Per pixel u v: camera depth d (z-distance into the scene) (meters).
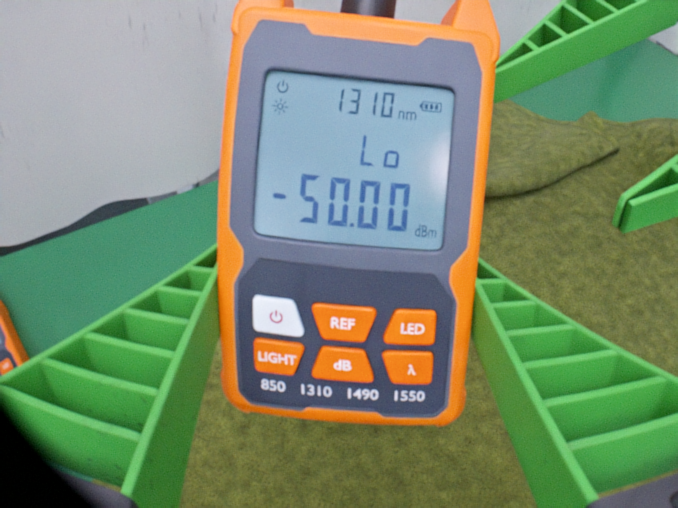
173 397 0.063
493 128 0.537
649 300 0.365
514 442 0.080
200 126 0.386
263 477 0.205
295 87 0.113
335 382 0.104
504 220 0.426
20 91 0.254
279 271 0.106
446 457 0.241
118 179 0.351
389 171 0.116
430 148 0.118
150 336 0.082
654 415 0.081
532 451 0.071
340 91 0.116
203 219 0.370
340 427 0.248
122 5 0.291
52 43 0.268
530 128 0.545
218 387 0.249
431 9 0.519
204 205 0.383
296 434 0.236
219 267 0.104
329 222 0.111
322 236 0.110
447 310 0.113
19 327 0.224
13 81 0.246
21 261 0.271
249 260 0.105
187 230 0.356
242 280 0.104
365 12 0.124
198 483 0.187
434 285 0.113
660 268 0.396
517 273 0.378
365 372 0.105
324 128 0.114
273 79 0.113
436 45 0.120
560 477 0.059
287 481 0.207
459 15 0.124
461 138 0.119
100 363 0.068
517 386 0.083
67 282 0.275
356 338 0.106
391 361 0.107
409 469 0.230
